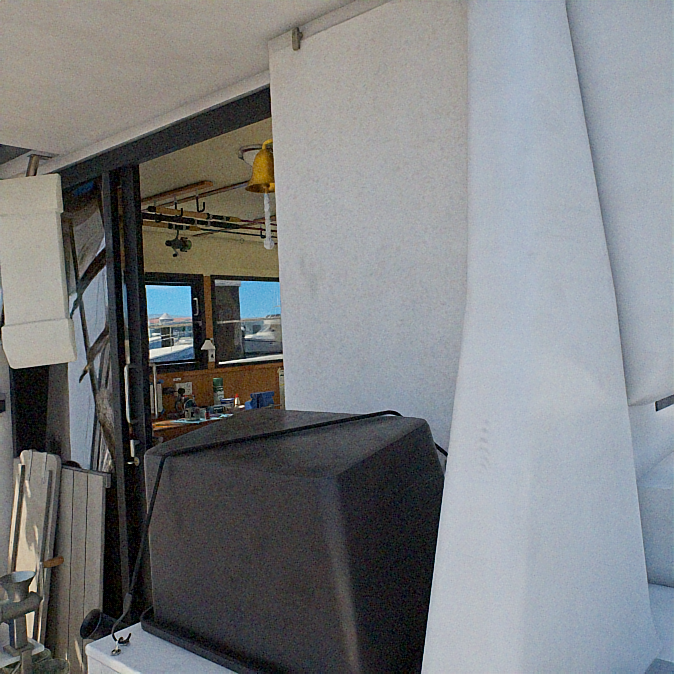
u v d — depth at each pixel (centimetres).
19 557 246.1
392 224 126.2
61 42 143.5
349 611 85.0
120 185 216.6
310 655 89.2
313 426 107.5
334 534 85.0
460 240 116.8
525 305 79.3
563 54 101.9
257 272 459.6
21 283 201.4
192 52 151.7
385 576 90.0
